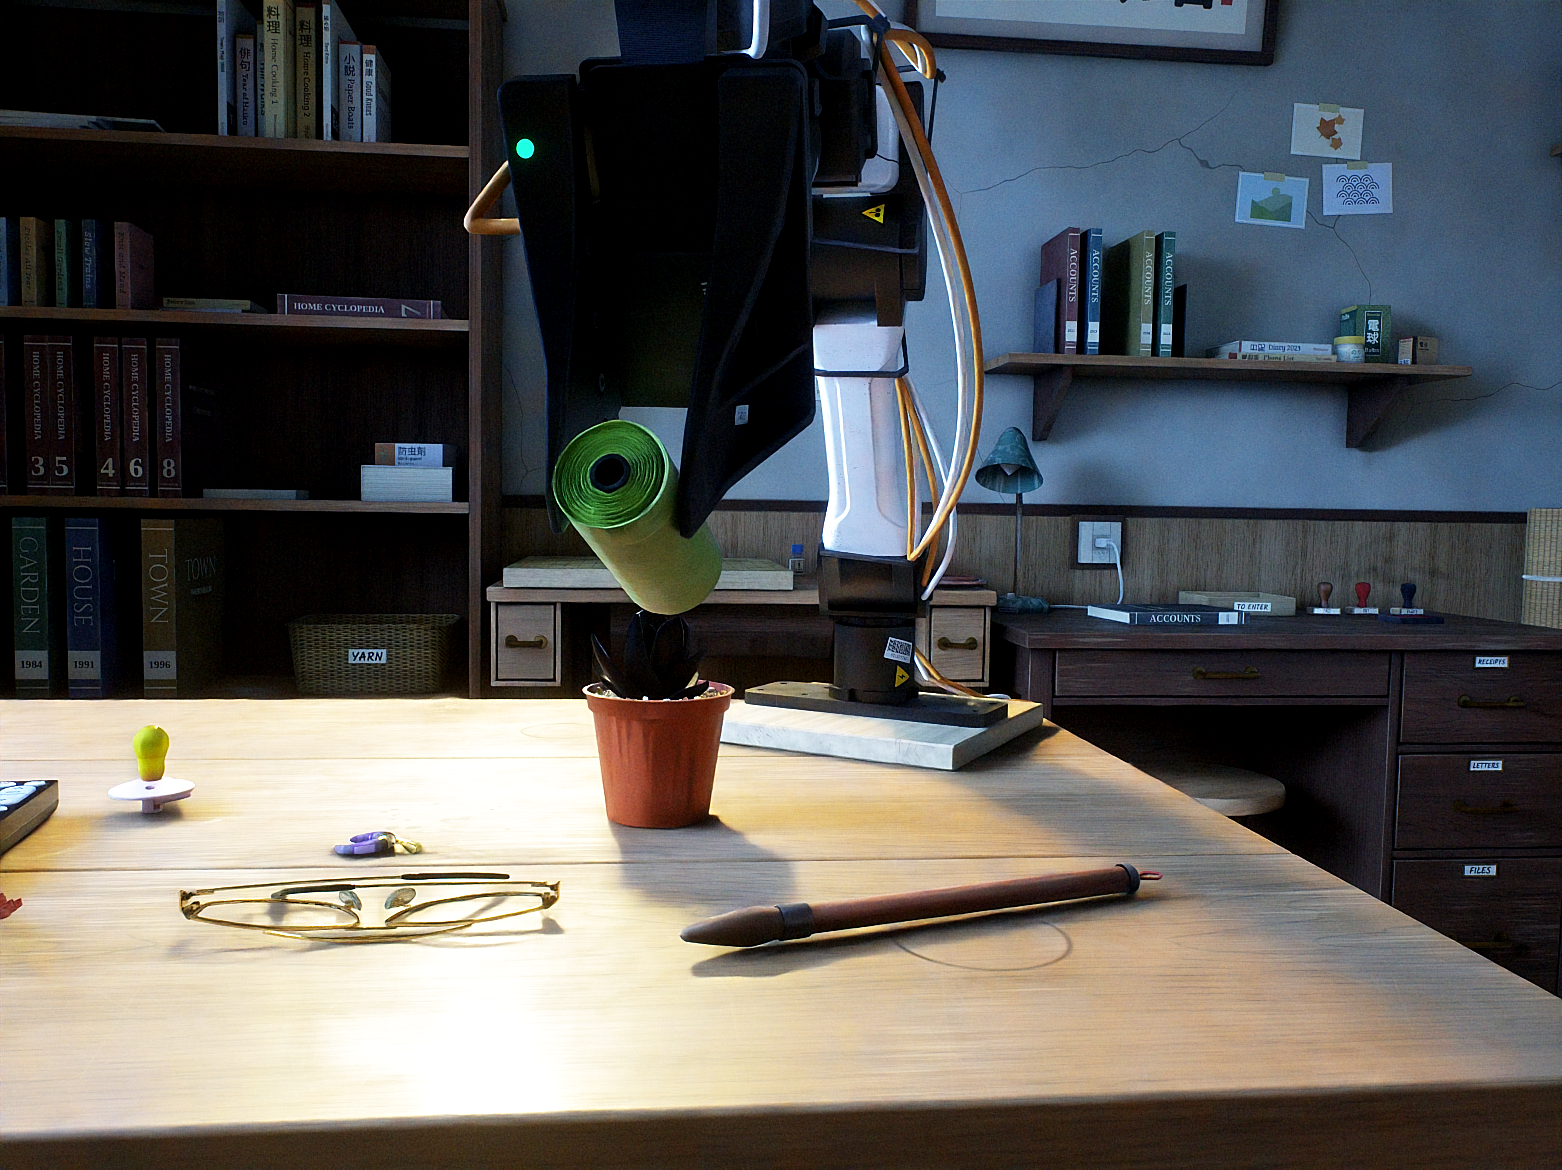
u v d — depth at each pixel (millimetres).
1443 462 2533
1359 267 2486
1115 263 2376
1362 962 484
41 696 2006
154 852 605
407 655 2097
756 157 324
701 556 344
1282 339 2480
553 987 446
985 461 2215
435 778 775
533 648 1946
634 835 650
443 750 861
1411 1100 381
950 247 2397
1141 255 2256
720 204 327
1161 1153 374
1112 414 2453
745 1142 360
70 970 454
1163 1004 439
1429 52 2472
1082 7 2371
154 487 2059
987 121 2388
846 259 723
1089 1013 430
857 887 568
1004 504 2439
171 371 2016
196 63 2218
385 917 517
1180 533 2482
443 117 2269
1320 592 2339
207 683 2178
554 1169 354
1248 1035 415
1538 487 2559
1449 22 2472
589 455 314
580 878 575
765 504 2389
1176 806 733
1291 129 2453
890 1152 364
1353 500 2518
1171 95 2423
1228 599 2307
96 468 2018
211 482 2161
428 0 2181
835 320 761
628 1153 356
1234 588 2502
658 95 336
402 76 2257
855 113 463
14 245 2013
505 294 2315
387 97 2164
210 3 2210
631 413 2355
